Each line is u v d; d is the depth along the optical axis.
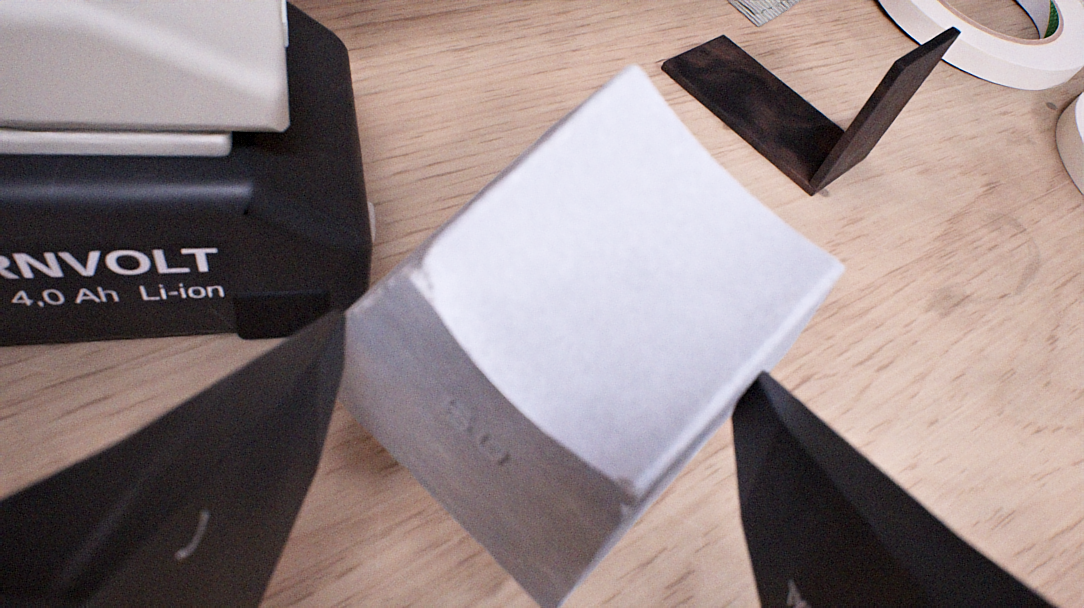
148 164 0.164
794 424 0.099
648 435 0.085
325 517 0.187
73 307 0.183
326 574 0.180
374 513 0.190
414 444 0.128
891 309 0.271
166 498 0.068
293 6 0.217
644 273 0.094
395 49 0.288
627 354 0.090
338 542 0.185
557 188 0.090
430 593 0.183
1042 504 0.238
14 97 0.146
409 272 0.086
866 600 0.081
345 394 0.137
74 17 0.137
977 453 0.244
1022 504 0.237
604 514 0.092
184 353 0.202
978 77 0.371
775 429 0.101
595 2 0.334
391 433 0.133
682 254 0.095
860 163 0.313
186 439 0.076
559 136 0.089
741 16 0.355
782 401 0.104
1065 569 0.227
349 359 0.121
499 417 0.094
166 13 0.148
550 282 0.091
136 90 0.150
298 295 0.196
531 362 0.089
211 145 0.166
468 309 0.088
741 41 0.343
